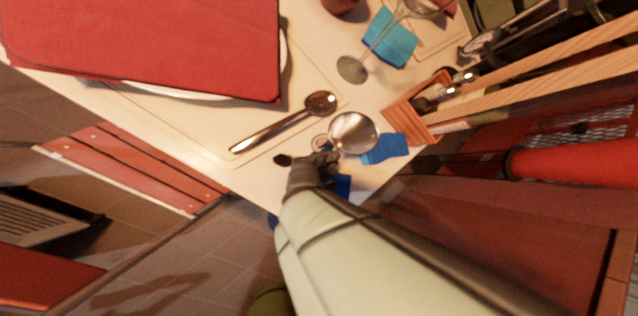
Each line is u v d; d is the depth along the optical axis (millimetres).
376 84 230
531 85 119
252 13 132
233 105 153
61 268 189
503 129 1463
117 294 653
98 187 609
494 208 774
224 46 126
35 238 430
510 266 563
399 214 1099
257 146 165
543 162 536
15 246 180
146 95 127
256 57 136
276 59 143
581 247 511
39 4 88
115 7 100
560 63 1818
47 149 297
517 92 127
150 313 702
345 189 189
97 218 593
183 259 738
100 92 117
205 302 789
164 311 722
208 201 395
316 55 189
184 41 115
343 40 202
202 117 144
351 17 205
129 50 104
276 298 800
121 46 102
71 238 590
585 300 425
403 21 238
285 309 754
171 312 734
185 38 115
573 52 146
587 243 511
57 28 92
